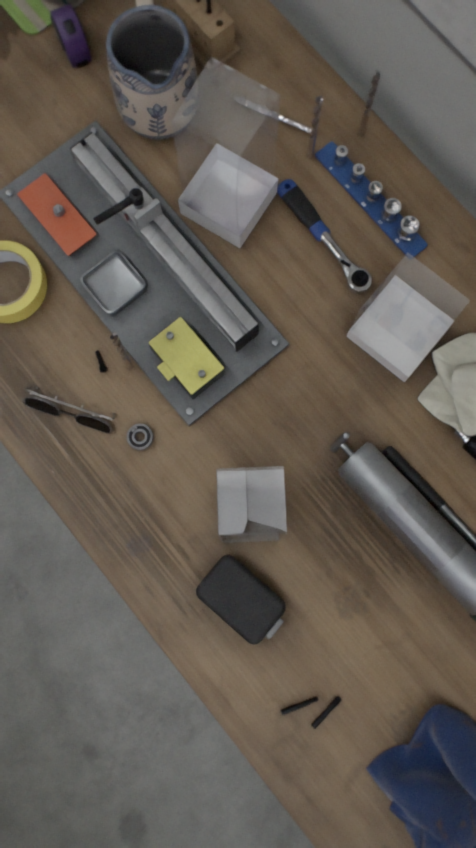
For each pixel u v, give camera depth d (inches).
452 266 40.73
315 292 40.44
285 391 39.42
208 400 39.00
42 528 73.31
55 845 68.02
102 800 68.73
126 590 37.51
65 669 70.86
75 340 39.92
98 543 37.94
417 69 38.84
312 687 36.67
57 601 72.02
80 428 39.04
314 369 39.65
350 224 41.18
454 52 35.74
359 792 35.78
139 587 37.54
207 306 38.30
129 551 37.87
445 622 37.25
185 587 37.54
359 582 37.60
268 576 37.65
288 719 36.39
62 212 40.09
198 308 39.93
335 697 36.58
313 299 40.37
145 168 41.78
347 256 40.83
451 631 37.17
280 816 68.50
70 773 69.15
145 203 39.00
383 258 40.81
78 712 70.14
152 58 41.60
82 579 72.41
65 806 68.63
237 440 38.93
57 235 40.05
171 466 38.68
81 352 39.80
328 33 43.28
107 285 40.04
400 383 39.51
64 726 69.91
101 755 69.45
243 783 69.02
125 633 71.48
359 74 43.45
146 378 39.54
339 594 37.49
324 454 38.81
